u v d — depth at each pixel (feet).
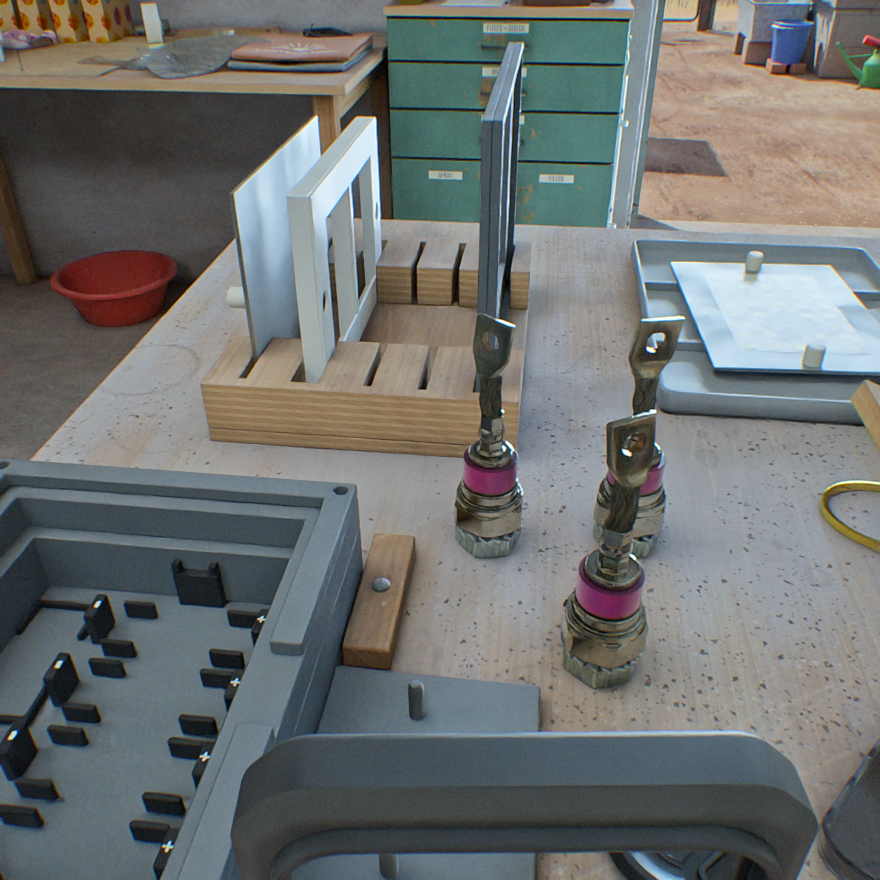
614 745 0.378
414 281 2.036
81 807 0.937
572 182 7.272
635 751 0.376
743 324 1.878
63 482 1.173
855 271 2.217
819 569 1.275
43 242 9.403
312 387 1.490
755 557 1.298
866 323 1.881
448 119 7.109
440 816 0.361
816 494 1.431
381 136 8.028
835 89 18.181
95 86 5.917
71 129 8.642
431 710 1.029
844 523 1.341
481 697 1.045
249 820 0.370
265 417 1.529
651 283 2.108
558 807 0.361
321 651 1.007
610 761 0.371
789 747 1.013
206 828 0.733
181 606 1.197
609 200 7.310
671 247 2.313
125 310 8.362
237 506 1.147
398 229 2.540
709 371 1.767
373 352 1.600
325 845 0.359
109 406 1.683
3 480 1.172
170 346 1.902
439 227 2.554
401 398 1.470
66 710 1.019
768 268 2.152
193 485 1.152
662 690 1.085
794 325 1.873
